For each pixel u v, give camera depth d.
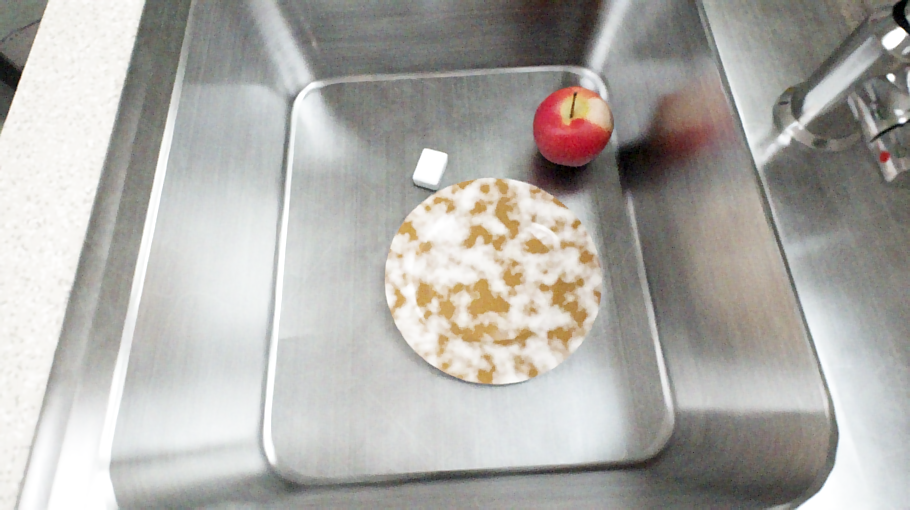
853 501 0.236
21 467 0.250
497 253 0.466
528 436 0.409
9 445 0.254
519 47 0.529
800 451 0.264
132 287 0.283
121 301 0.280
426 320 0.434
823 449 0.250
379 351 0.437
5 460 0.251
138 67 0.342
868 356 0.261
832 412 0.252
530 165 0.507
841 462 0.242
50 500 0.242
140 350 0.281
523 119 0.529
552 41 0.524
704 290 0.363
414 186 0.500
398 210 0.490
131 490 0.257
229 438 0.363
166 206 0.315
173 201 0.322
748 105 0.324
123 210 0.302
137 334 0.280
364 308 0.453
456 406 0.419
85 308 0.277
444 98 0.541
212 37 0.388
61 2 0.373
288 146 0.518
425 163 0.491
